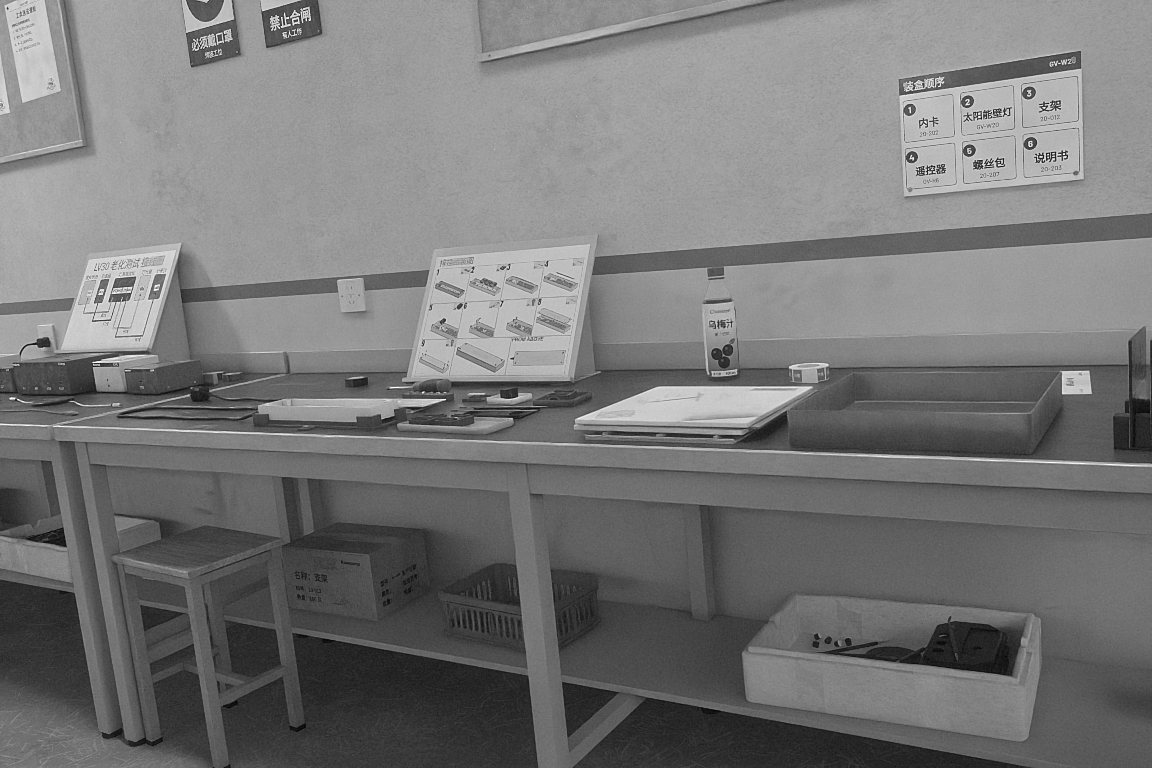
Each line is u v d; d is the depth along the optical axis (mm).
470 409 1898
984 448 1221
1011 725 1575
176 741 2314
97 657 2330
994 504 1230
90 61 3005
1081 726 1603
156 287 2906
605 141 2165
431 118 2393
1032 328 1791
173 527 3194
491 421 1721
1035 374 1454
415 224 2474
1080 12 1669
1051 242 1751
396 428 1772
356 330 2637
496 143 2310
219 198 2820
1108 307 1723
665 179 2108
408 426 1730
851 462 1279
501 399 1914
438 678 2517
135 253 3017
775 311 2033
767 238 2015
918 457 1235
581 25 2133
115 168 3032
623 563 2331
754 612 2177
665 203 2117
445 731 2240
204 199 2852
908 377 1548
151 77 2878
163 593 2697
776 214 1997
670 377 2055
